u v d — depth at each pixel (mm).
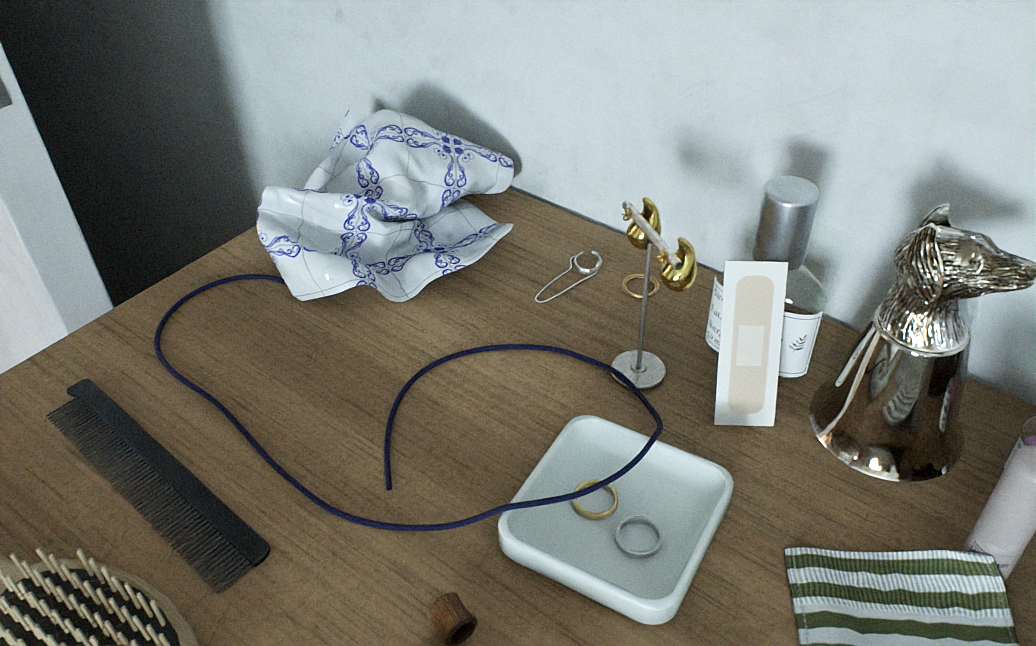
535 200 610
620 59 509
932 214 380
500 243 572
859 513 408
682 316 515
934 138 420
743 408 446
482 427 452
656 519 402
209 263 562
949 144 417
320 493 422
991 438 440
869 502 412
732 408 447
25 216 595
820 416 445
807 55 438
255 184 859
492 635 365
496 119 600
